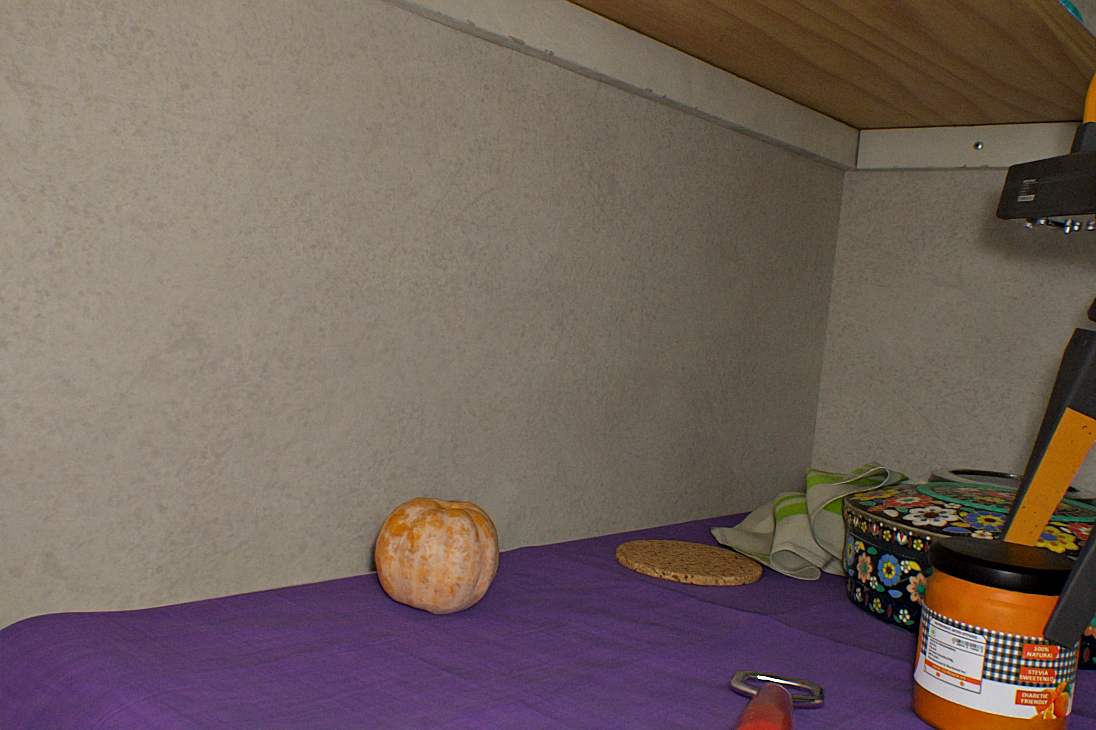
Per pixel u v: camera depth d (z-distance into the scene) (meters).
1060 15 0.681
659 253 0.857
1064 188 0.435
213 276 0.557
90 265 0.507
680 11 0.713
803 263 1.042
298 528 0.618
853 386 1.075
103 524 0.527
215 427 0.569
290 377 0.601
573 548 0.738
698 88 0.837
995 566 0.440
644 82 0.784
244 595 0.553
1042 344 0.955
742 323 0.967
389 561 0.542
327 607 0.547
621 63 0.761
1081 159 0.425
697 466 0.938
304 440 0.614
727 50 0.803
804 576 0.718
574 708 0.443
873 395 1.060
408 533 0.541
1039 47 0.713
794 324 1.042
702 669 0.509
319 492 0.626
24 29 0.472
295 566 0.619
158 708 0.394
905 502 0.637
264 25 0.563
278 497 0.604
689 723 0.440
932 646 0.461
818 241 1.060
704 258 0.908
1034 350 0.960
